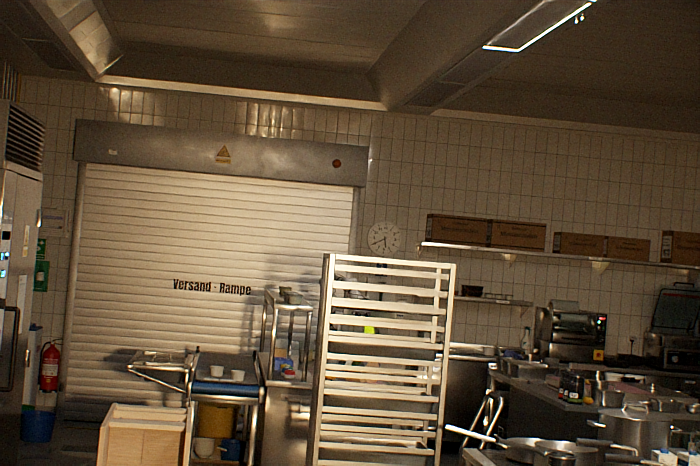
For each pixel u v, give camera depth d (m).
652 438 4.812
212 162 10.269
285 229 10.642
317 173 10.363
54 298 10.473
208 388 6.899
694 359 10.409
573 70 9.322
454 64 7.899
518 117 10.862
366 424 7.093
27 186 5.781
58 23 7.877
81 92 10.514
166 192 10.533
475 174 10.876
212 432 8.932
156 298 10.513
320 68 10.318
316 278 10.662
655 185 11.053
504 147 10.907
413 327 5.327
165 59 10.340
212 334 10.565
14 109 5.453
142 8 8.306
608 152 11.009
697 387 10.367
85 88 10.520
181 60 10.348
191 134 10.253
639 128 10.980
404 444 5.637
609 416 4.875
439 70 8.200
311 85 10.571
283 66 10.384
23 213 5.736
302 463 7.050
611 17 7.296
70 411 10.430
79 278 10.445
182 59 10.340
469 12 6.688
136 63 10.375
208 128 10.627
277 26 8.533
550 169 10.950
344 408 5.291
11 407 5.893
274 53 9.732
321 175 10.367
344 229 10.694
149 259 10.511
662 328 11.044
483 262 10.875
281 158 10.332
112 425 5.197
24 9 7.199
